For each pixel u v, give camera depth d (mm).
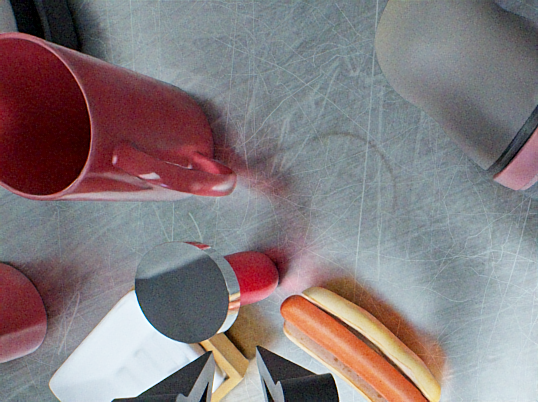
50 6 306
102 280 366
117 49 323
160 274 261
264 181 329
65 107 295
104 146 243
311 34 302
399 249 326
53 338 386
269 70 311
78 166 305
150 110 272
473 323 330
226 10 306
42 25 309
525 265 316
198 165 309
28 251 370
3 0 289
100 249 360
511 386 337
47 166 284
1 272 362
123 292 366
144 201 314
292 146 320
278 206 332
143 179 253
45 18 303
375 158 314
